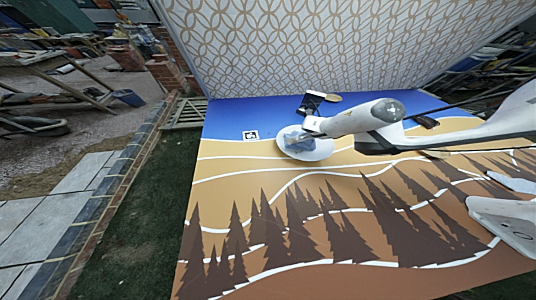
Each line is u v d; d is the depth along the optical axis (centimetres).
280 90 81.6
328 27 51.6
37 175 107.6
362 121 22.0
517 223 31.8
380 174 46.3
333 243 32.5
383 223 35.8
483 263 30.5
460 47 68.5
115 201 90.3
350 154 52.4
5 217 85.5
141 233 81.2
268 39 52.8
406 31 57.1
